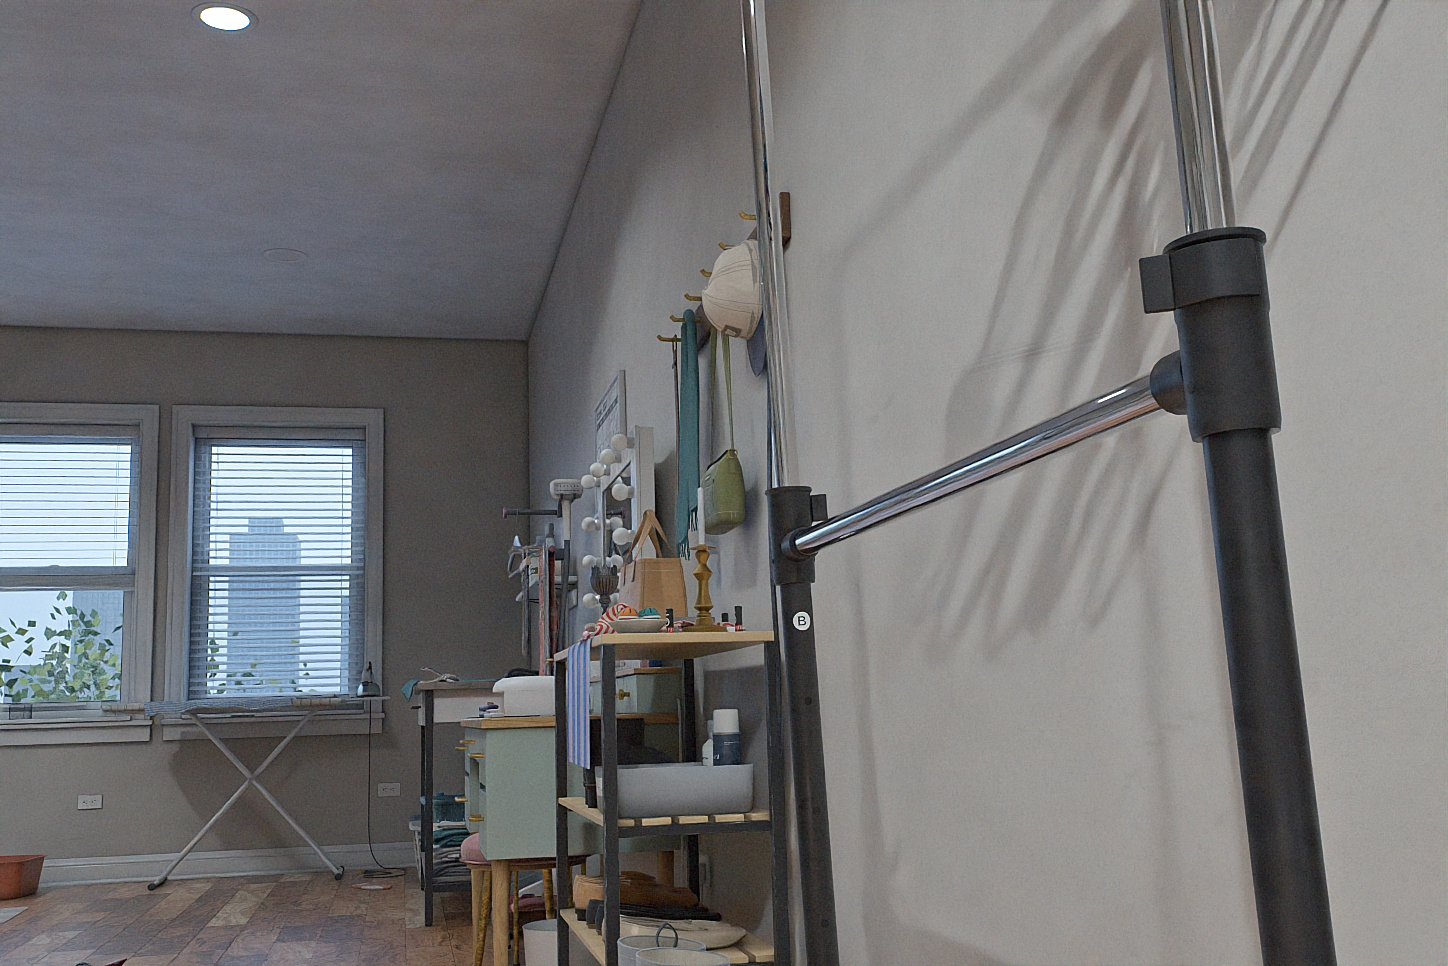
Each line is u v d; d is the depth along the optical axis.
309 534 7.709
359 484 7.873
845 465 2.273
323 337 7.794
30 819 7.130
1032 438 0.887
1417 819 0.994
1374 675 1.038
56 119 4.953
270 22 4.309
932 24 1.907
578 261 5.740
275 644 7.619
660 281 3.912
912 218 1.979
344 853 7.409
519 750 3.314
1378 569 1.034
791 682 1.434
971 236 1.773
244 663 7.544
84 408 7.460
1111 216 1.424
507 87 4.796
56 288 6.846
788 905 2.482
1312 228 1.110
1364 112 1.051
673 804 2.518
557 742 3.203
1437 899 0.975
